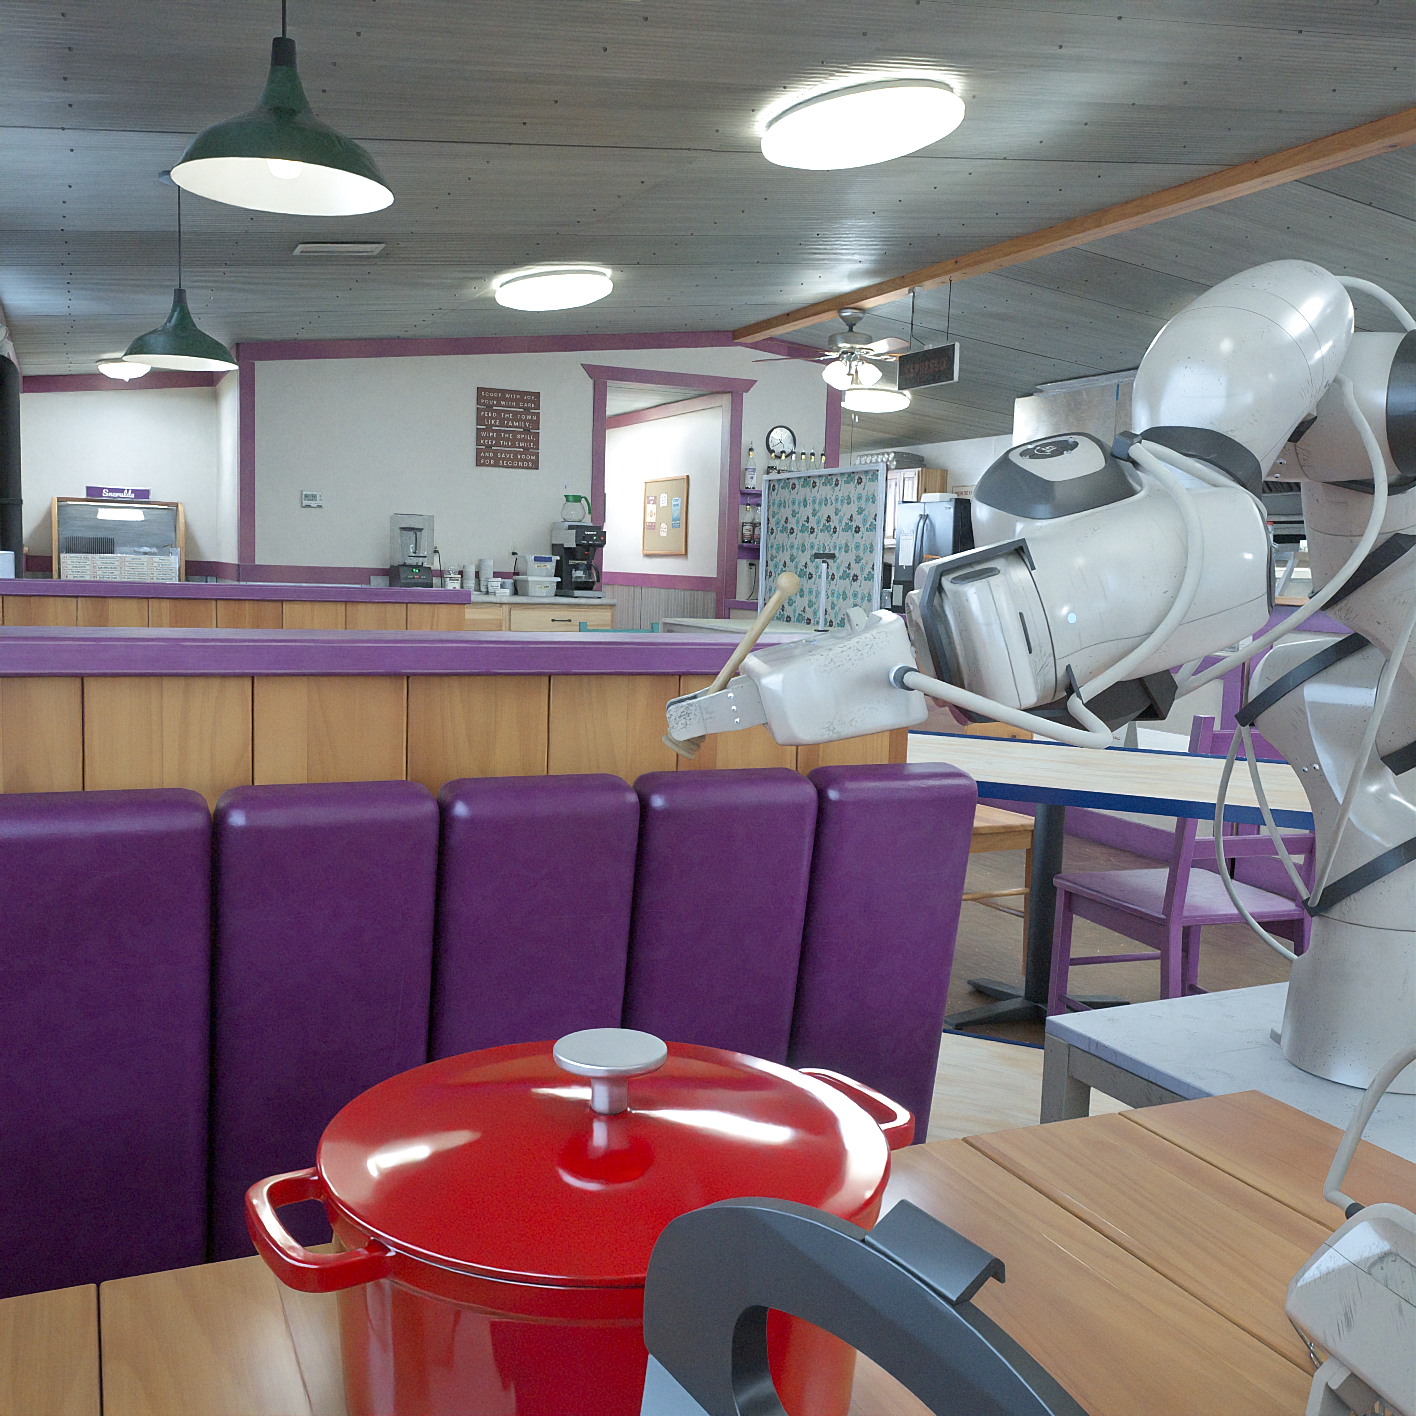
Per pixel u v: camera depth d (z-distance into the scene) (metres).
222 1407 0.665
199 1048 1.184
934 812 1.426
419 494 8.900
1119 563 0.690
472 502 9.045
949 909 1.468
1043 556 0.700
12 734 1.216
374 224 5.326
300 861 1.172
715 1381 0.360
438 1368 0.547
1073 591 0.691
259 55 3.333
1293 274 0.947
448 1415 0.548
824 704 0.630
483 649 1.354
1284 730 1.276
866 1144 0.646
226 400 9.077
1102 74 4.049
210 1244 1.255
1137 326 8.200
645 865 1.318
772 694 0.632
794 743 0.634
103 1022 1.141
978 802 6.875
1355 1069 1.228
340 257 5.931
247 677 1.291
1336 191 5.651
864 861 1.407
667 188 5.062
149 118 3.769
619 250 6.236
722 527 9.857
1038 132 4.665
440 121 3.993
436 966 1.269
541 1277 0.520
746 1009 1.396
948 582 0.678
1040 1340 0.745
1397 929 1.217
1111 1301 0.787
